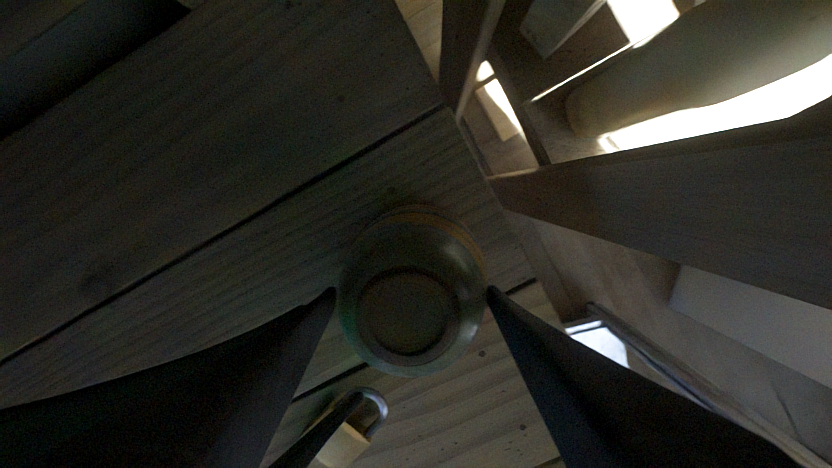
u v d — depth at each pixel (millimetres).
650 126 331
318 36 201
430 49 555
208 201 218
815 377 672
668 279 1081
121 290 232
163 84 209
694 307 992
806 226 106
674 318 1099
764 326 788
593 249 1078
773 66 163
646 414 65
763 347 780
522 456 235
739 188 122
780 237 116
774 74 169
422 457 239
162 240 224
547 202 354
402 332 135
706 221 146
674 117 329
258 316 228
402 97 204
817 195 98
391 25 198
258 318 228
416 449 238
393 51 200
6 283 233
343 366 231
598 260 1082
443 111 203
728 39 165
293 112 208
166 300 229
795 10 146
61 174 220
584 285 1096
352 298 134
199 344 233
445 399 231
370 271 133
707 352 1111
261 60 204
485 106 643
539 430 232
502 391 229
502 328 134
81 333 236
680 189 152
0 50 207
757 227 123
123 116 213
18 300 235
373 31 199
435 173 209
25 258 230
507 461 236
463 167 208
